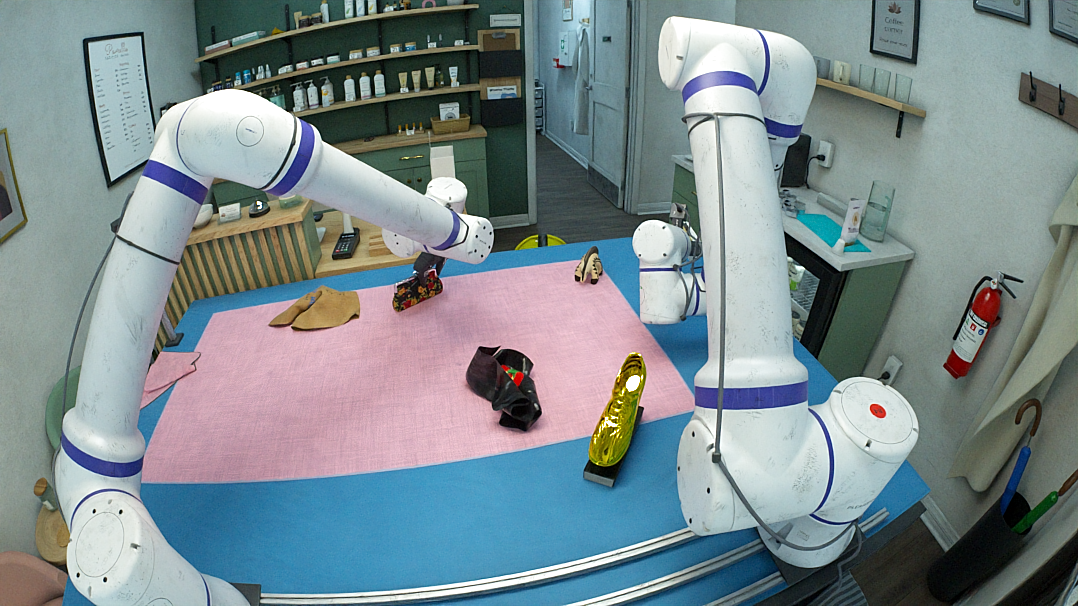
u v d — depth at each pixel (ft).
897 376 4.911
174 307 4.620
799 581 1.903
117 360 1.382
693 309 3.318
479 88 9.184
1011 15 1.949
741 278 1.706
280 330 3.937
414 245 3.208
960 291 3.759
